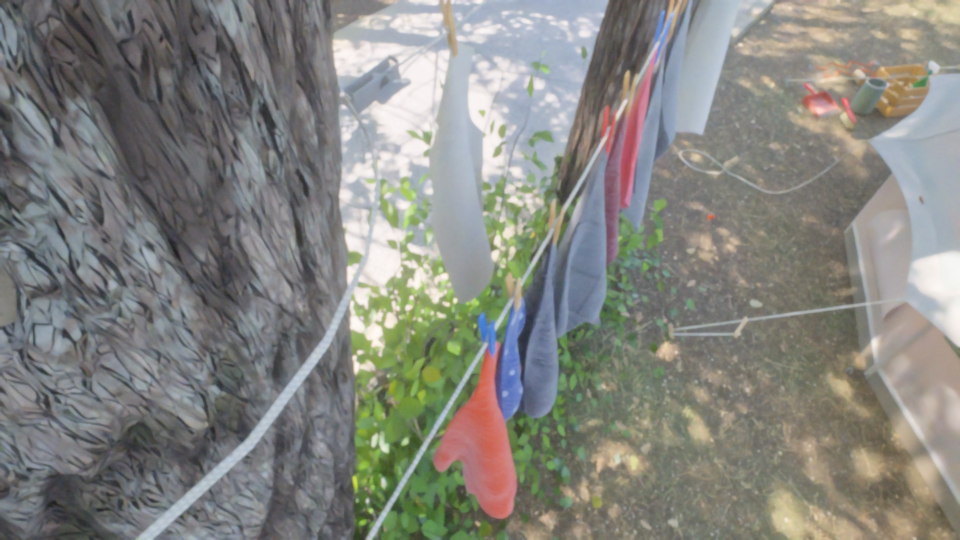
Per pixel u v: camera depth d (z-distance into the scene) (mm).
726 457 1870
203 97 226
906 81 3487
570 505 1743
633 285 2409
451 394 1328
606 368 2087
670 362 2133
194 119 229
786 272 2460
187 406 295
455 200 770
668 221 2699
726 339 2208
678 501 1768
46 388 214
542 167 1440
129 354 249
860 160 3047
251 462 379
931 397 1783
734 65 3836
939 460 1758
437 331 1623
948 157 2007
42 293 202
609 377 2086
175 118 217
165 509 327
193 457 342
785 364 2122
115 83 194
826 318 2285
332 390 480
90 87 186
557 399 1774
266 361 336
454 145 711
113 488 295
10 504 239
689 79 1393
